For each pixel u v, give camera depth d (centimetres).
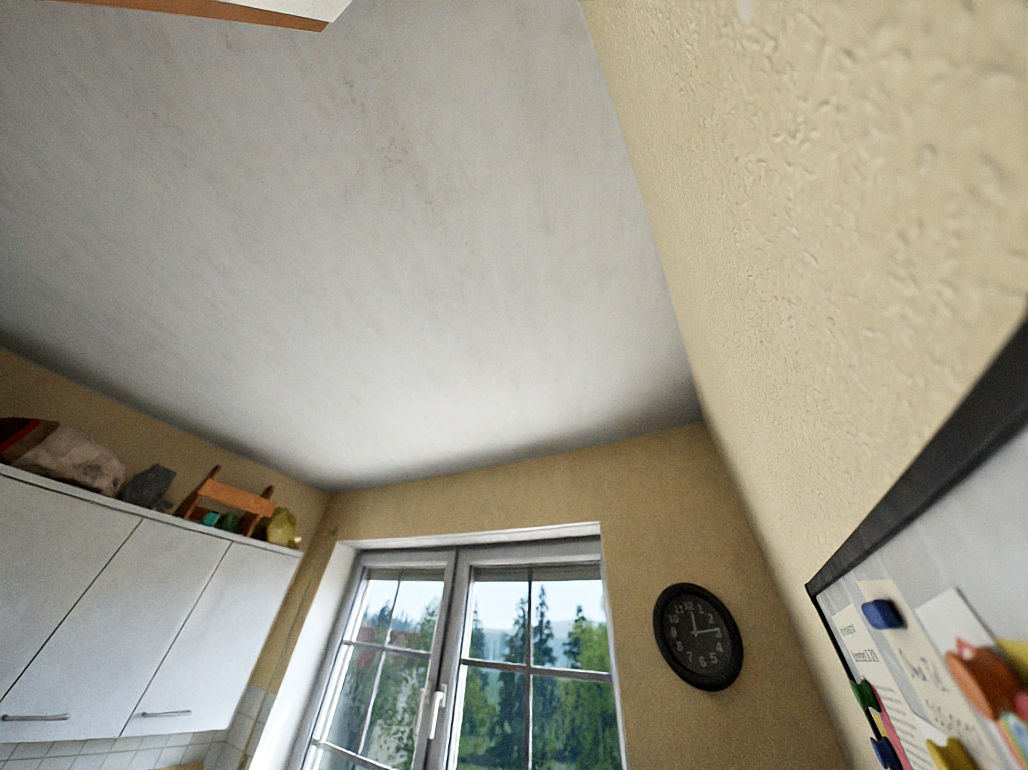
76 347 113.7
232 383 124.4
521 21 46.4
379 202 68.3
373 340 100.6
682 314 73.6
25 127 58.3
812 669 65.1
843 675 39.3
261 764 120.7
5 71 51.4
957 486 10.5
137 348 111.5
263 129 58.4
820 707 64.9
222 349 108.6
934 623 14.2
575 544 134.2
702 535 99.6
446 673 123.7
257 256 79.7
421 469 176.2
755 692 71.6
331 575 175.5
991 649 10.9
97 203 70.3
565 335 94.6
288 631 157.2
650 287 80.7
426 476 183.6
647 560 102.8
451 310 89.8
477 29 47.3
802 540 38.1
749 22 13.3
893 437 14.5
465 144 59.4
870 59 8.9
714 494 105.6
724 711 72.0
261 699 137.2
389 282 83.8
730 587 87.5
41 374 124.5
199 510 148.7
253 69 51.6
